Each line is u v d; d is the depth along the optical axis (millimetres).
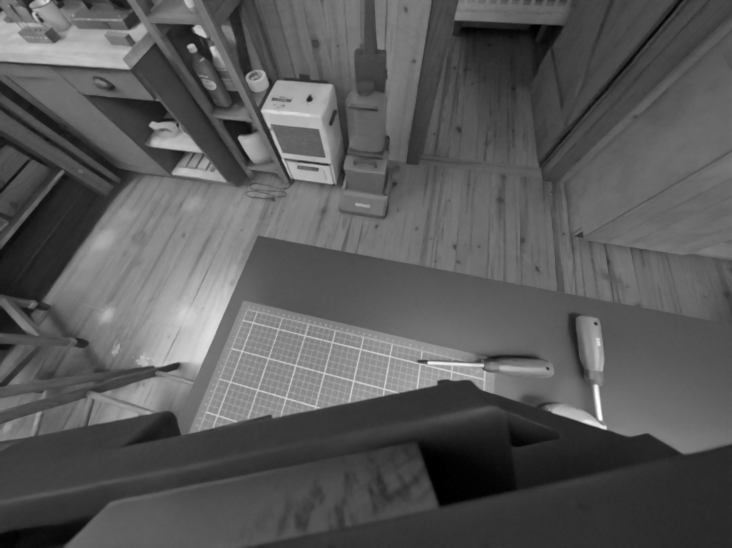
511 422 60
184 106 1170
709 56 843
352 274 435
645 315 378
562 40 1487
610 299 1221
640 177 1021
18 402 1213
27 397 1219
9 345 1310
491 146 1647
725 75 787
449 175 1577
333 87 1168
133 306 1371
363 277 431
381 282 426
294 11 1017
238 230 1520
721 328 364
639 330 370
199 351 1253
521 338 377
